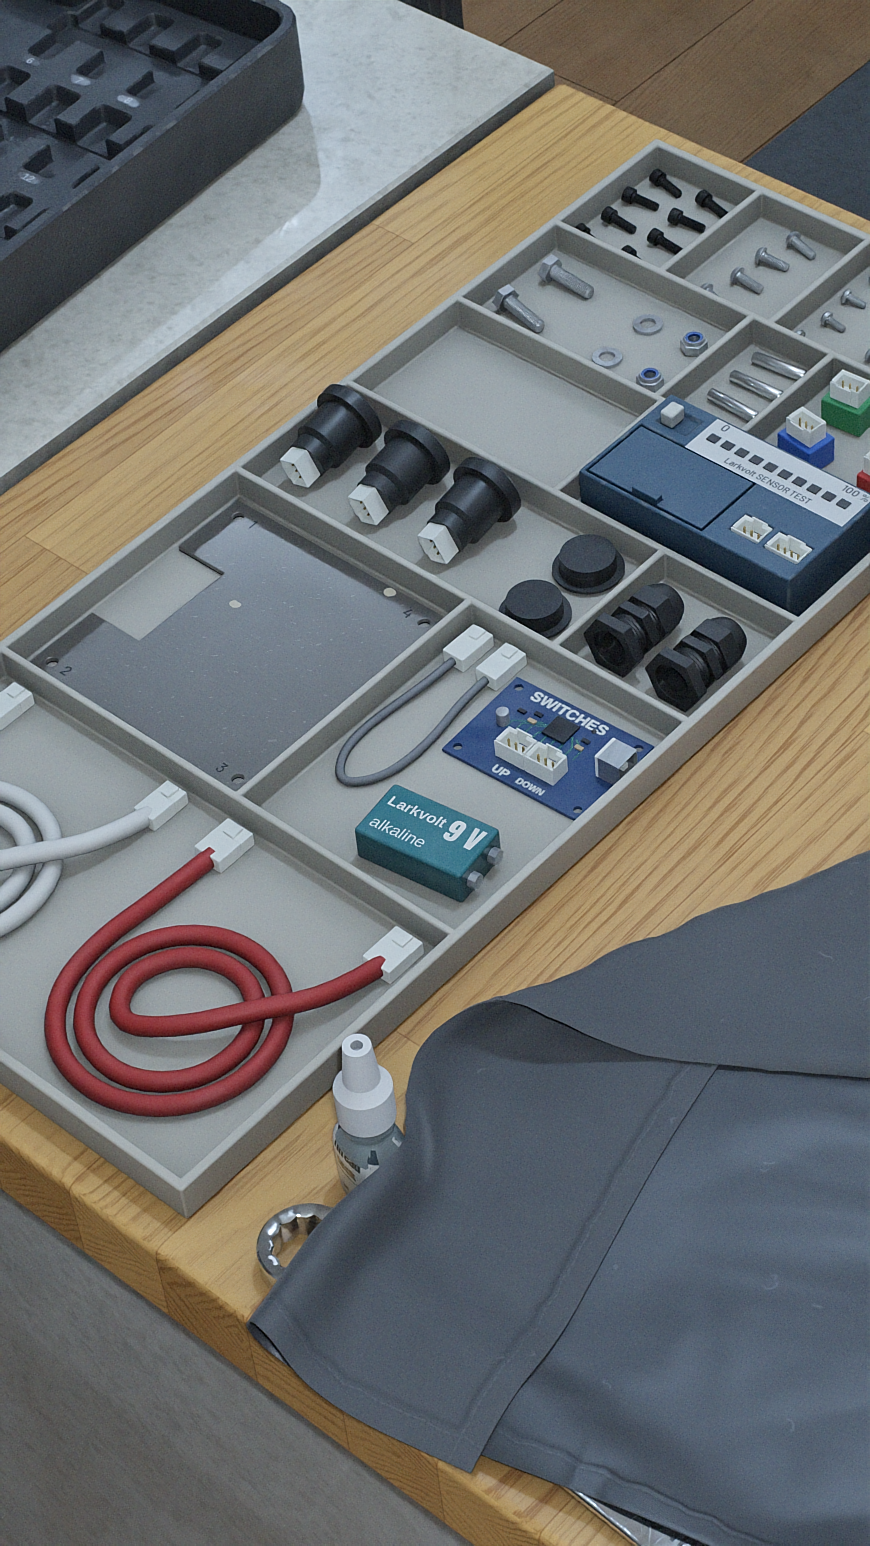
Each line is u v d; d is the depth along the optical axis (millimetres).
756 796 1146
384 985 1096
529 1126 1052
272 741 1175
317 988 1081
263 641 1211
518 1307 1003
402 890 1124
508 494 1231
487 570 1232
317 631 1212
